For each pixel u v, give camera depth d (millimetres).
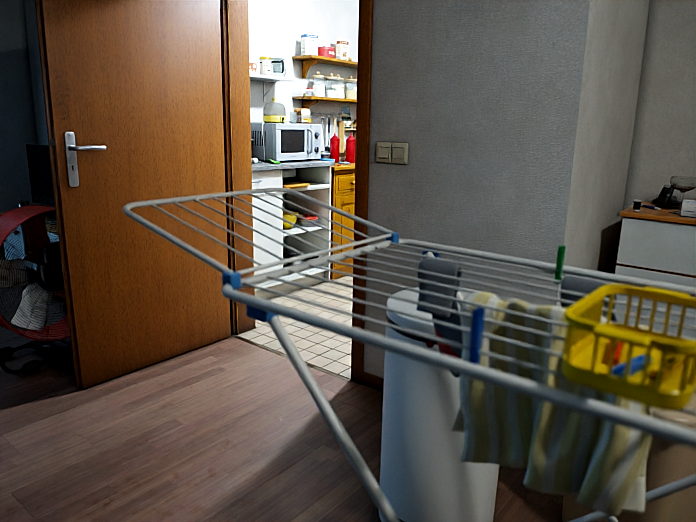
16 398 2272
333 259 1082
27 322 2595
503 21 1791
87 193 2229
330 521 1610
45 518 1582
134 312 2496
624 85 2100
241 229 2926
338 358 2753
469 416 907
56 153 2106
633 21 2057
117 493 1706
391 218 2225
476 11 1842
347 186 4060
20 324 2578
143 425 2100
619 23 1906
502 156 1881
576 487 817
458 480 1408
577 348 609
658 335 649
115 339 2443
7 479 1751
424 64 2003
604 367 593
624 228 2051
